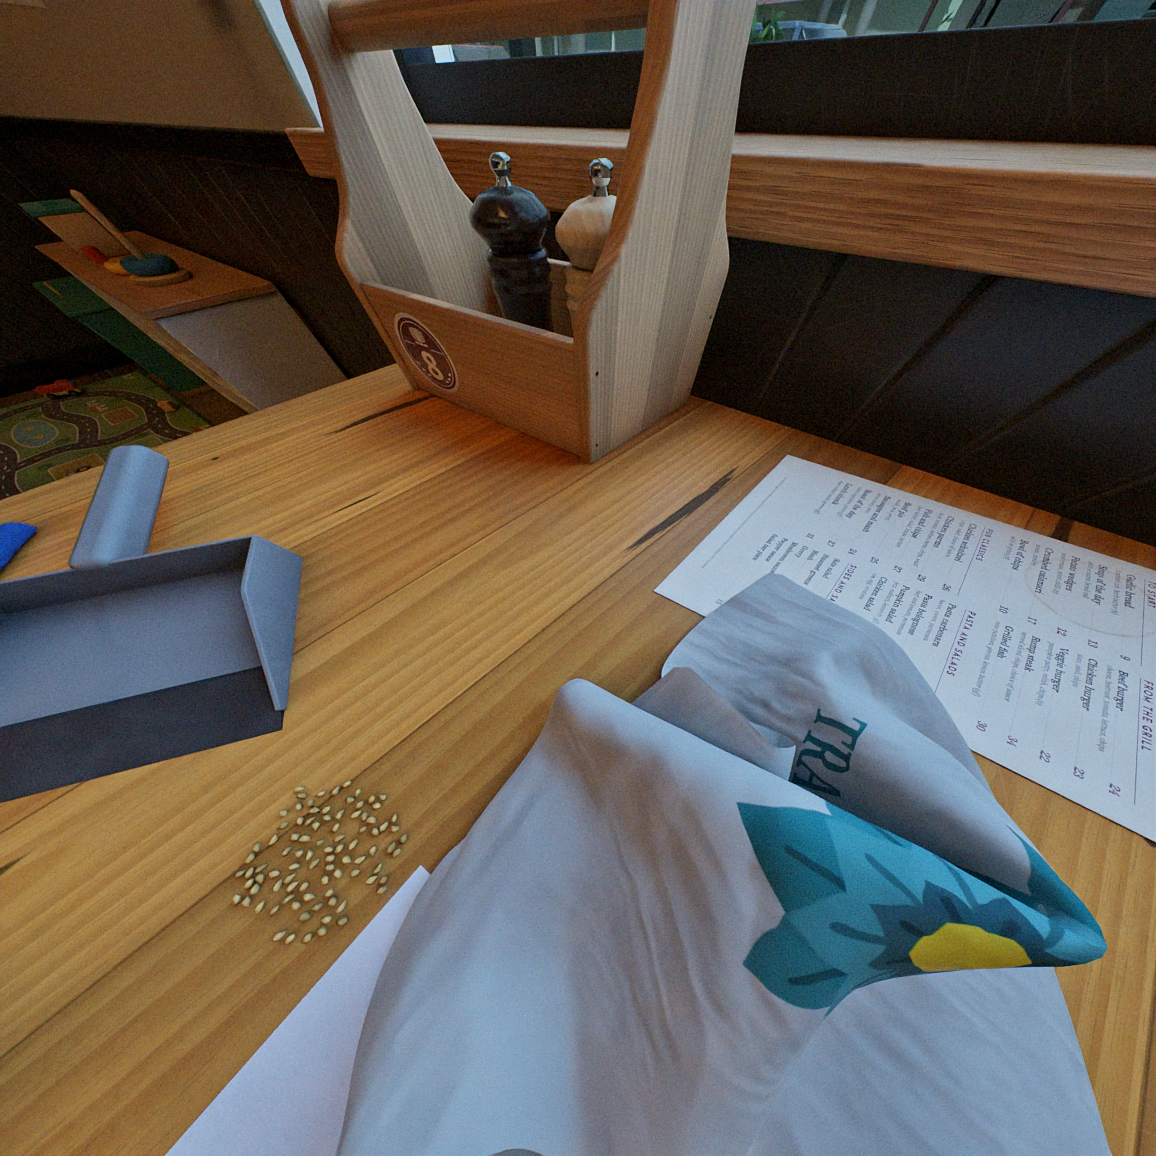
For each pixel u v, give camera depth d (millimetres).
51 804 150
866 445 335
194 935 126
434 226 266
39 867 138
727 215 243
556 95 348
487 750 159
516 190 209
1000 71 215
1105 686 170
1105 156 183
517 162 296
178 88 511
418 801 148
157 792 152
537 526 239
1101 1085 104
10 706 170
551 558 223
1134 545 222
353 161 216
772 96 272
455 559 224
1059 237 175
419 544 232
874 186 196
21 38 660
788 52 253
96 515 196
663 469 272
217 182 655
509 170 203
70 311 1307
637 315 193
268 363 948
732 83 138
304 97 405
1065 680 172
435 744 161
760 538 229
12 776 154
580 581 212
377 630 195
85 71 620
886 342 266
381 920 127
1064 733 159
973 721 162
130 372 1830
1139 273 170
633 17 125
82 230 932
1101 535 227
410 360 309
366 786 152
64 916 129
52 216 893
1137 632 187
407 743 161
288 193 555
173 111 562
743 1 120
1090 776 149
